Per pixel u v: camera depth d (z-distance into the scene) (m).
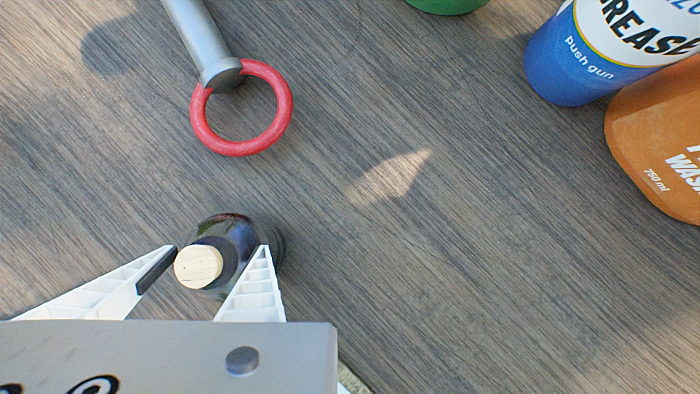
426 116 0.249
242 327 0.085
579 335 0.237
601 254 0.240
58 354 0.078
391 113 0.249
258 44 0.254
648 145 0.211
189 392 0.068
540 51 0.222
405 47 0.252
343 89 0.251
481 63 0.251
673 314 0.237
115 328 0.085
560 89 0.224
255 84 0.252
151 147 0.250
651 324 0.237
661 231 0.241
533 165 0.245
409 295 0.240
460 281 0.240
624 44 0.170
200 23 0.231
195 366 0.074
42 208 0.248
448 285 0.240
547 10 0.252
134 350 0.078
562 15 0.200
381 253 0.243
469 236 0.242
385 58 0.252
